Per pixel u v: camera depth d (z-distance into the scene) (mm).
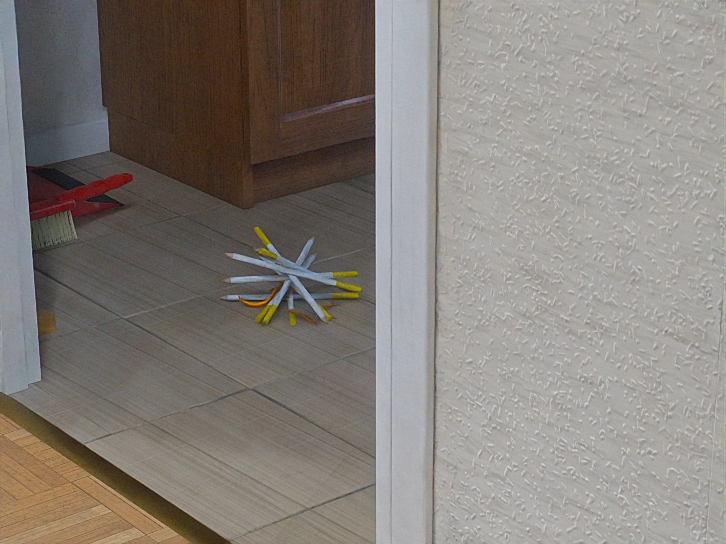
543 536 1500
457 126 1465
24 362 2400
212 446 2261
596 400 1413
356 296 2696
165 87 3157
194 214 3039
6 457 2235
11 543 2044
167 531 2067
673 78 1277
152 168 3252
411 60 1471
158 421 2325
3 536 2058
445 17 1446
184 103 3123
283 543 2042
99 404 2372
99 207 3052
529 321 1452
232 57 2980
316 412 2348
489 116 1433
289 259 2848
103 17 3263
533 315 1447
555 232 1405
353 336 2572
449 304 1525
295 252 2876
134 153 3288
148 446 2262
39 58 3229
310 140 3077
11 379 2395
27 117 3246
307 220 3011
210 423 2320
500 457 1519
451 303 1522
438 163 1494
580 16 1332
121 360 2499
